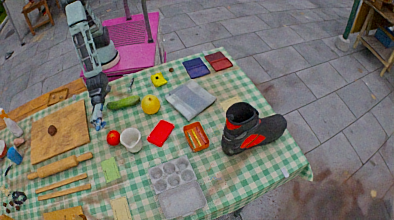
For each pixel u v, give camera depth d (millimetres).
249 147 855
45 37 3009
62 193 767
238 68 1154
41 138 924
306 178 888
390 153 1481
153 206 754
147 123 972
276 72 2152
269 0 3216
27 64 2592
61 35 2942
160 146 892
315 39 2533
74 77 2276
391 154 1473
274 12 2945
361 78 2093
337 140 1644
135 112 1011
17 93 2228
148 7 3149
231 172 821
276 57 2295
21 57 2755
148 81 1126
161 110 1011
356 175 1427
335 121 1763
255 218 1347
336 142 1634
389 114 1755
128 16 1703
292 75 2123
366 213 1208
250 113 756
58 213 712
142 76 1151
